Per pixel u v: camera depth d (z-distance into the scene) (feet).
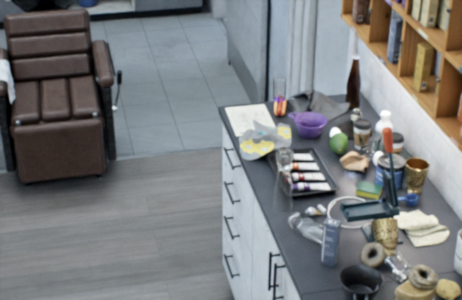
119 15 21.873
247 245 10.591
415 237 8.710
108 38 20.858
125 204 14.582
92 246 13.548
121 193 14.878
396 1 9.145
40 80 15.429
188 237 13.763
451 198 9.178
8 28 15.121
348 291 7.740
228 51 19.597
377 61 10.895
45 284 12.731
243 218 10.659
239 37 18.253
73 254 13.367
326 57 14.943
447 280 8.055
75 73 15.427
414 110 9.902
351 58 11.745
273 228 8.875
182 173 15.455
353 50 11.672
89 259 13.258
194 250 13.464
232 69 19.325
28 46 15.203
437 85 8.243
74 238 13.732
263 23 16.185
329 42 14.807
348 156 9.842
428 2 8.389
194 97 18.103
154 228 13.976
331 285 8.077
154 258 13.283
